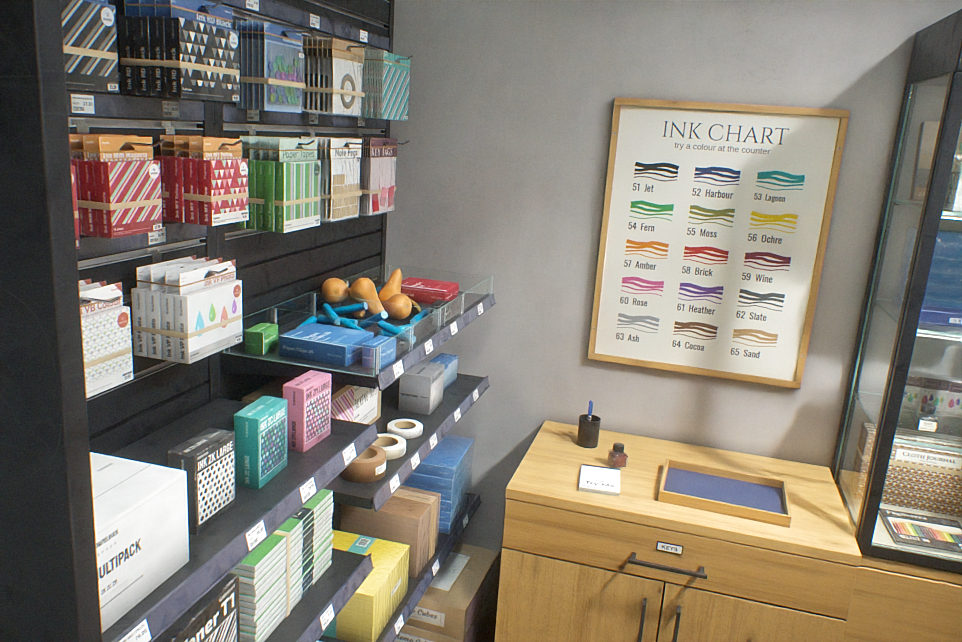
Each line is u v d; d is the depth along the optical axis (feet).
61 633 2.064
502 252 7.870
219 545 3.599
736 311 7.300
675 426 7.765
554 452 7.326
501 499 8.499
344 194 6.232
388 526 6.727
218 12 4.318
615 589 6.460
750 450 7.606
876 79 6.597
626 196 7.350
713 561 6.163
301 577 4.811
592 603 6.549
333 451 4.693
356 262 7.464
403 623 6.245
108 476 3.253
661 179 7.226
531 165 7.591
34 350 1.872
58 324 1.838
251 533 3.735
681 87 7.047
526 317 7.952
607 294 7.610
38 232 1.789
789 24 6.690
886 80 6.578
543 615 6.709
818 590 5.975
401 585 6.364
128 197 3.898
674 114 7.067
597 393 7.918
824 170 6.820
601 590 6.498
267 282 5.899
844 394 7.240
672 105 7.032
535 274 7.824
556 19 7.222
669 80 7.063
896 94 6.580
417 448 6.173
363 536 6.530
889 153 6.693
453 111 7.690
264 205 5.229
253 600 4.263
